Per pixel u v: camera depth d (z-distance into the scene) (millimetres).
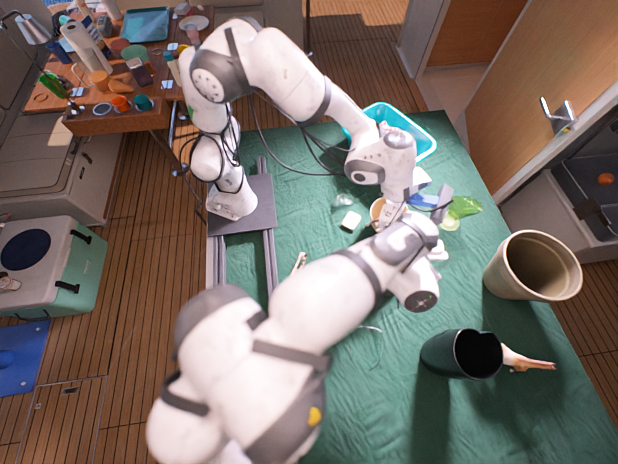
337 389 894
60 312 1566
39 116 1789
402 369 921
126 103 1373
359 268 372
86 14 1750
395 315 1001
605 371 1557
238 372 270
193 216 1994
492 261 976
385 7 3325
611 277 1808
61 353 1580
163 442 285
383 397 884
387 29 3110
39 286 1389
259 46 497
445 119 1460
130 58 1593
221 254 1060
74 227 1593
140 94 1389
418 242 470
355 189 1252
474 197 1236
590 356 1592
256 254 1105
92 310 1689
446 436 839
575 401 883
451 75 2746
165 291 1746
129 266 1819
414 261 550
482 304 1021
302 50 2886
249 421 258
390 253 399
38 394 1490
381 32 3082
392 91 2630
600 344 1621
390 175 654
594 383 1530
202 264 1829
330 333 294
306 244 1126
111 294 1735
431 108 2527
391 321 991
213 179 816
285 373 279
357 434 840
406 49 2786
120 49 1584
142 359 1568
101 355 1576
